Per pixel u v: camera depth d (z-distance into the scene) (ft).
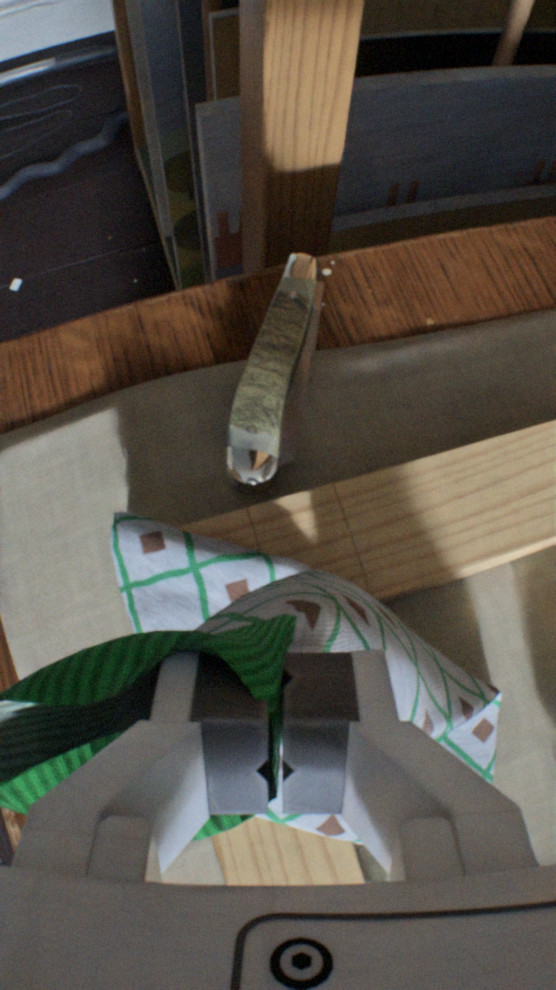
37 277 4.329
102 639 0.811
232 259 2.227
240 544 0.788
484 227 1.012
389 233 2.232
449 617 0.828
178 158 3.005
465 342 0.941
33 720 0.361
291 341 0.872
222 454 0.883
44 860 0.210
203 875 0.730
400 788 0.257
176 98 2.687
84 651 0.316
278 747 0.310
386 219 2.172
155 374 0.918
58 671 0.311
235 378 0.915
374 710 0.289
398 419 0.904
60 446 0.880
